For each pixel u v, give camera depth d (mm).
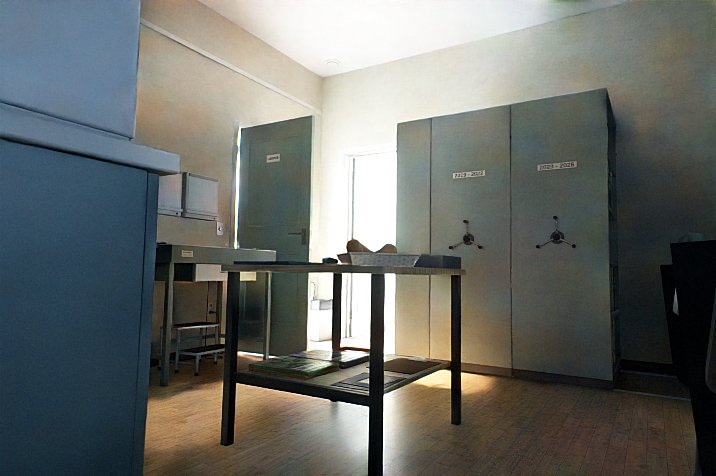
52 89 577
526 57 4496
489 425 2375
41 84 567
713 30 3787
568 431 2318
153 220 670
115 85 643
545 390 3124
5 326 517
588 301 3216
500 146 3591
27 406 533
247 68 4644
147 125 3705
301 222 4068
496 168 3594
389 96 5223
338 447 2038
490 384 3254
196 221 4075
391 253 2016
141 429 649
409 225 3930
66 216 571
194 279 3263
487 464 1892
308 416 2462
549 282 3348
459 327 2408
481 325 3569
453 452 2008
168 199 3766
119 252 625
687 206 3782
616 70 4104
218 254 3411
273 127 4307
